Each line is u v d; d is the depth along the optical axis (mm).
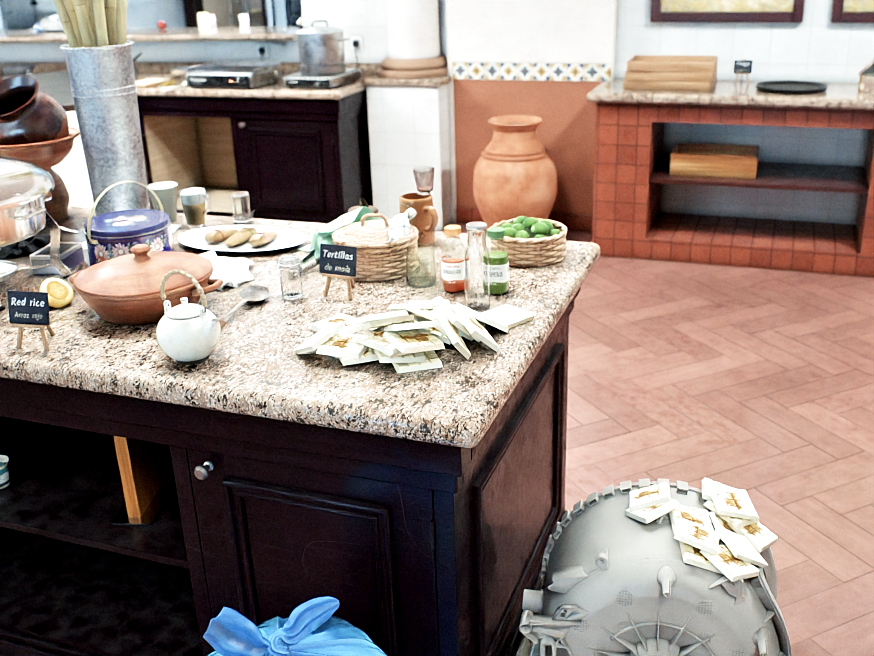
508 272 2193
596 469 3238
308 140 5675
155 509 2259
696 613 1895
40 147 2781
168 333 1843
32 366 1928
